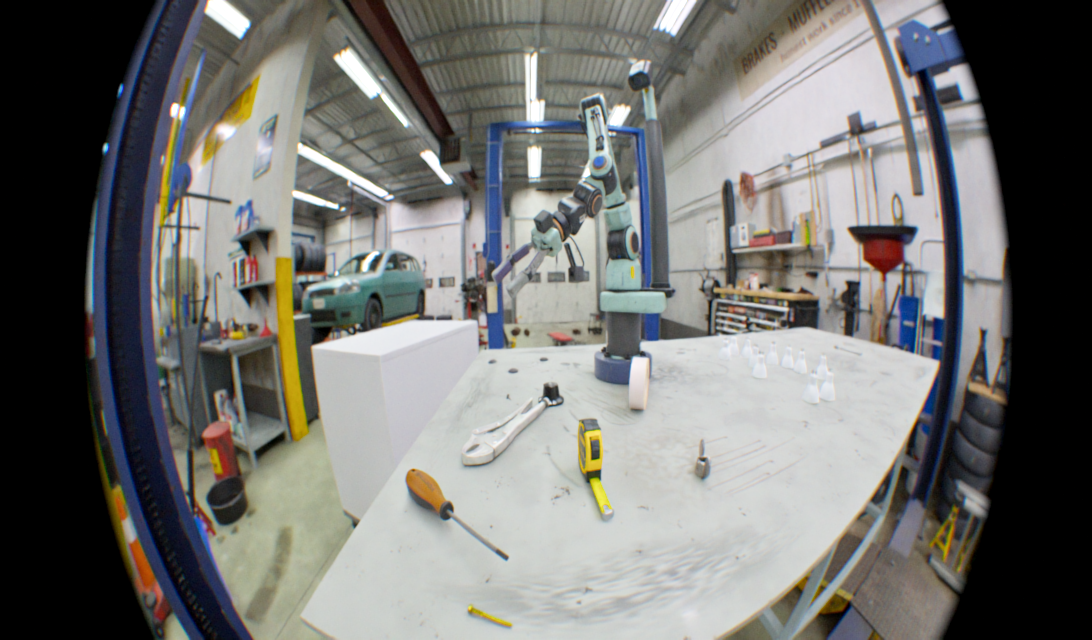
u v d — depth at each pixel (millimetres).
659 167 661
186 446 820
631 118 5066
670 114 5004
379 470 1033
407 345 1143
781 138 2218
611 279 710
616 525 263
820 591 490
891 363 418
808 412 380
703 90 3675
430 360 1328
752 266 3129
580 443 368
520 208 9366
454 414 539
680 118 4628
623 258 705
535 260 432
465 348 1723
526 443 440
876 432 219
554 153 8854
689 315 5016
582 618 166
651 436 434
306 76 1632
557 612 173
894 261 636
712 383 625
